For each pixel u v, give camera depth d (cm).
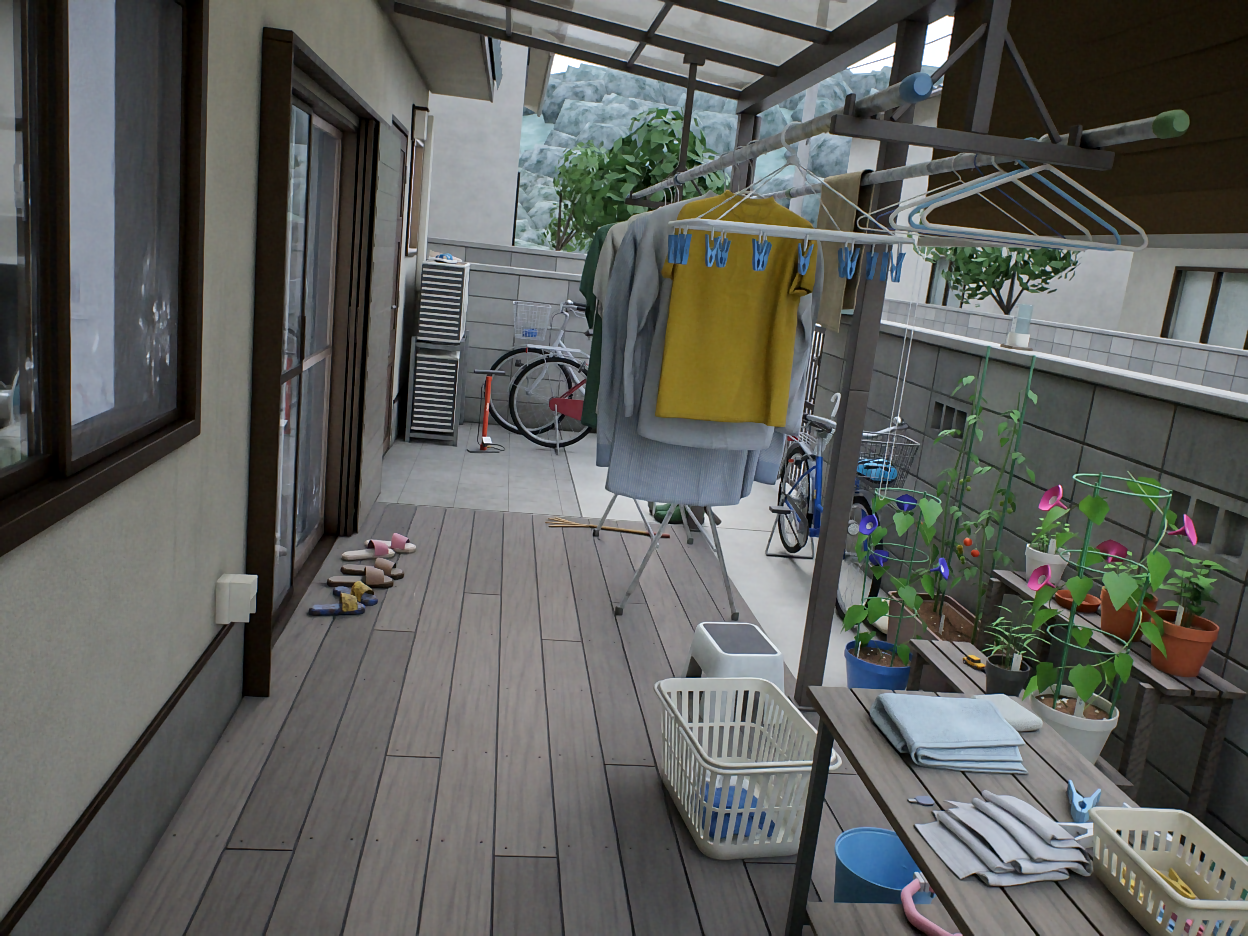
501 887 224.1
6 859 153.0
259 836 232.7
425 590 406.4
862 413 313.2
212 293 235.6
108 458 181.2
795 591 459.0
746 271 224.5
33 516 147.7
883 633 416.8
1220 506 260.0
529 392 750.0
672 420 244.2
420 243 736.9
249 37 248.9
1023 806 139.0
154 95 204.5
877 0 311.6
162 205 200.5
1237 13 167.7
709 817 240.6
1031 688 254.0
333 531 464.0
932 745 156.1
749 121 497.2
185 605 234.7
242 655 293.3
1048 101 225.9
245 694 299.3
